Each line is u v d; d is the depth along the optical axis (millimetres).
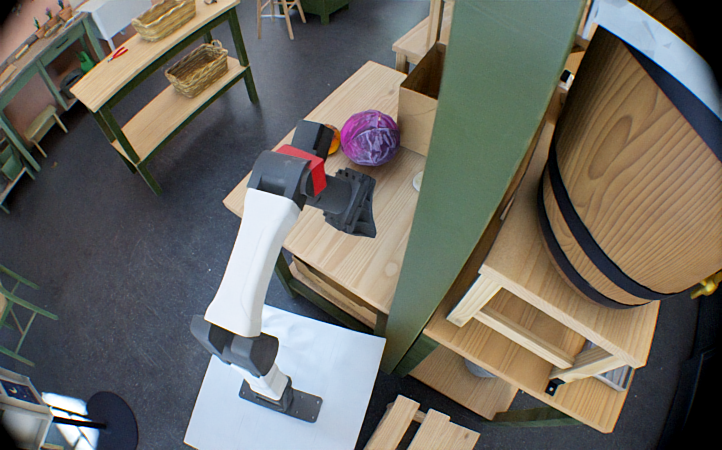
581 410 579
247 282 437
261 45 2726
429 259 473
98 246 1848
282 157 473
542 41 172
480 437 1313
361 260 892
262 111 2302
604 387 595
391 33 2740
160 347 1558
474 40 204
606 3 149
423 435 993
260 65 2574
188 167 2099
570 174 345
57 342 1535
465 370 1348
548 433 1275
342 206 591
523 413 983
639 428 1171
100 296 1689
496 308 715
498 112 237
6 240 1902
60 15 1799
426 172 343
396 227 933
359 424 764
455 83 242
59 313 1627
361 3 3052
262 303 469
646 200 236
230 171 2063
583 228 339
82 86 1406
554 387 613
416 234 445
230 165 2085
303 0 2724
